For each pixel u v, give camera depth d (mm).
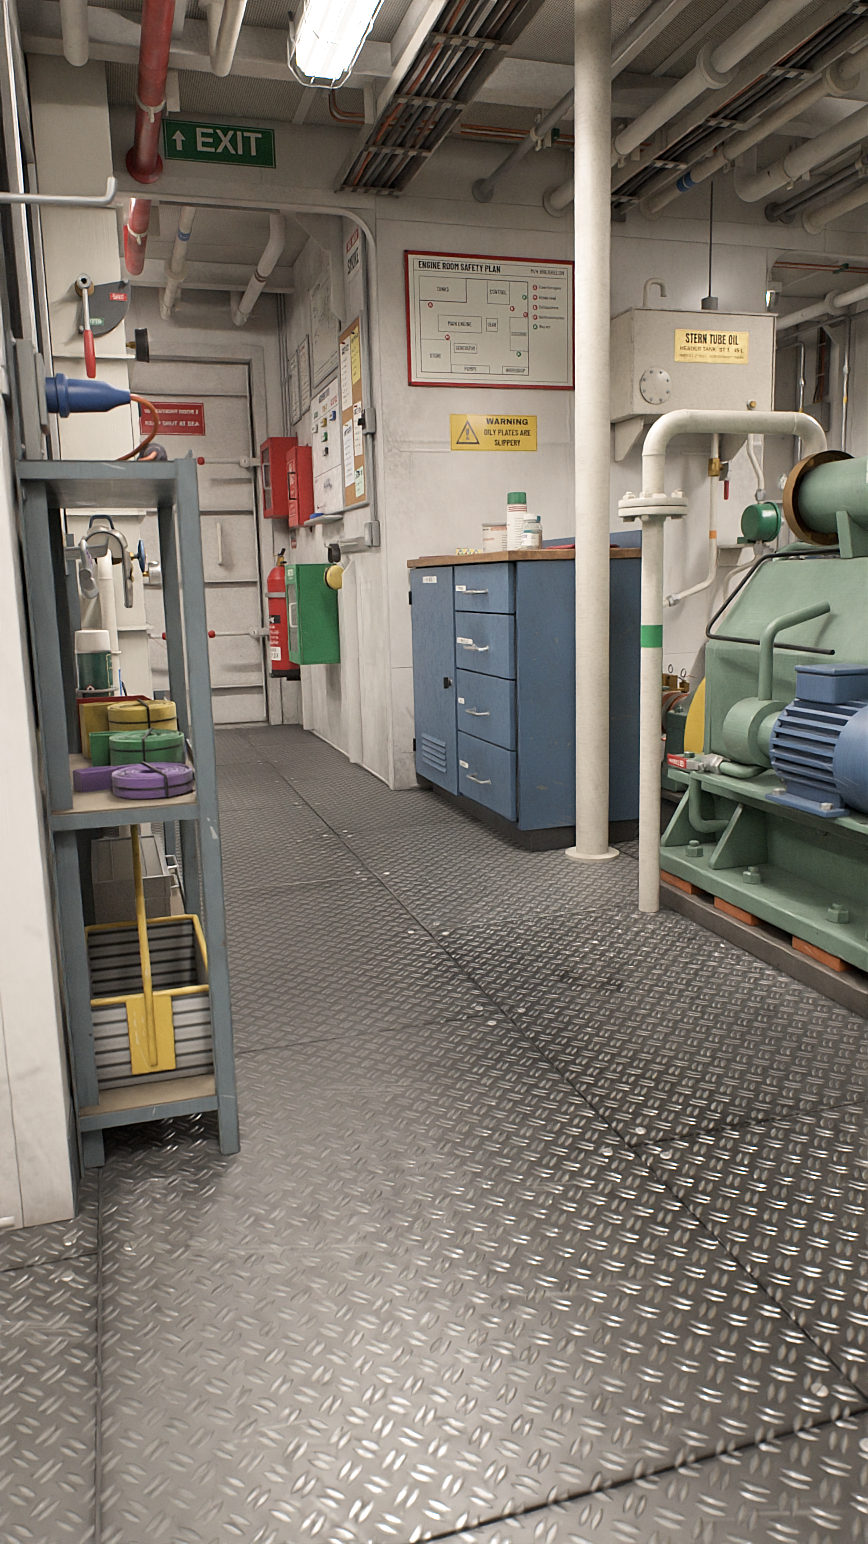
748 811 2364
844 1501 893
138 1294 1178
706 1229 1274
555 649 2931
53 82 2832
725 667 2484
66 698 1784
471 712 3146
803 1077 1640
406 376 3728
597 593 2795
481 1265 1212
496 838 3199
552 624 2916
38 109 2832
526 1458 945
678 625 4202
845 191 4108
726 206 3975
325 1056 1757
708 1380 1030
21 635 1216
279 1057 1758
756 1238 1247
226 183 3457
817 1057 1706
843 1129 1485
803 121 3345
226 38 2568
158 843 2494
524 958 2184
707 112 3030
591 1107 1578
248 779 4274
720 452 4133
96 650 1995
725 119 3081
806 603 2302
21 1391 1040
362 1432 979
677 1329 1101
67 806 1350
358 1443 966
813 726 1915
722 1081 1634
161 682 5802
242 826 3445
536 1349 1078
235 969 2166
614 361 3832
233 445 5711
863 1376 1030
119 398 1326
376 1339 1098
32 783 1223
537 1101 1588
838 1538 859
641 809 2434
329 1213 1320
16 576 1213
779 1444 953
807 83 3169
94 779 1450
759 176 3588
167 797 1397
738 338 3815
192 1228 1296
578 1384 1030
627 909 2486
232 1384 1042
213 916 1401
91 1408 1016
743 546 4026
